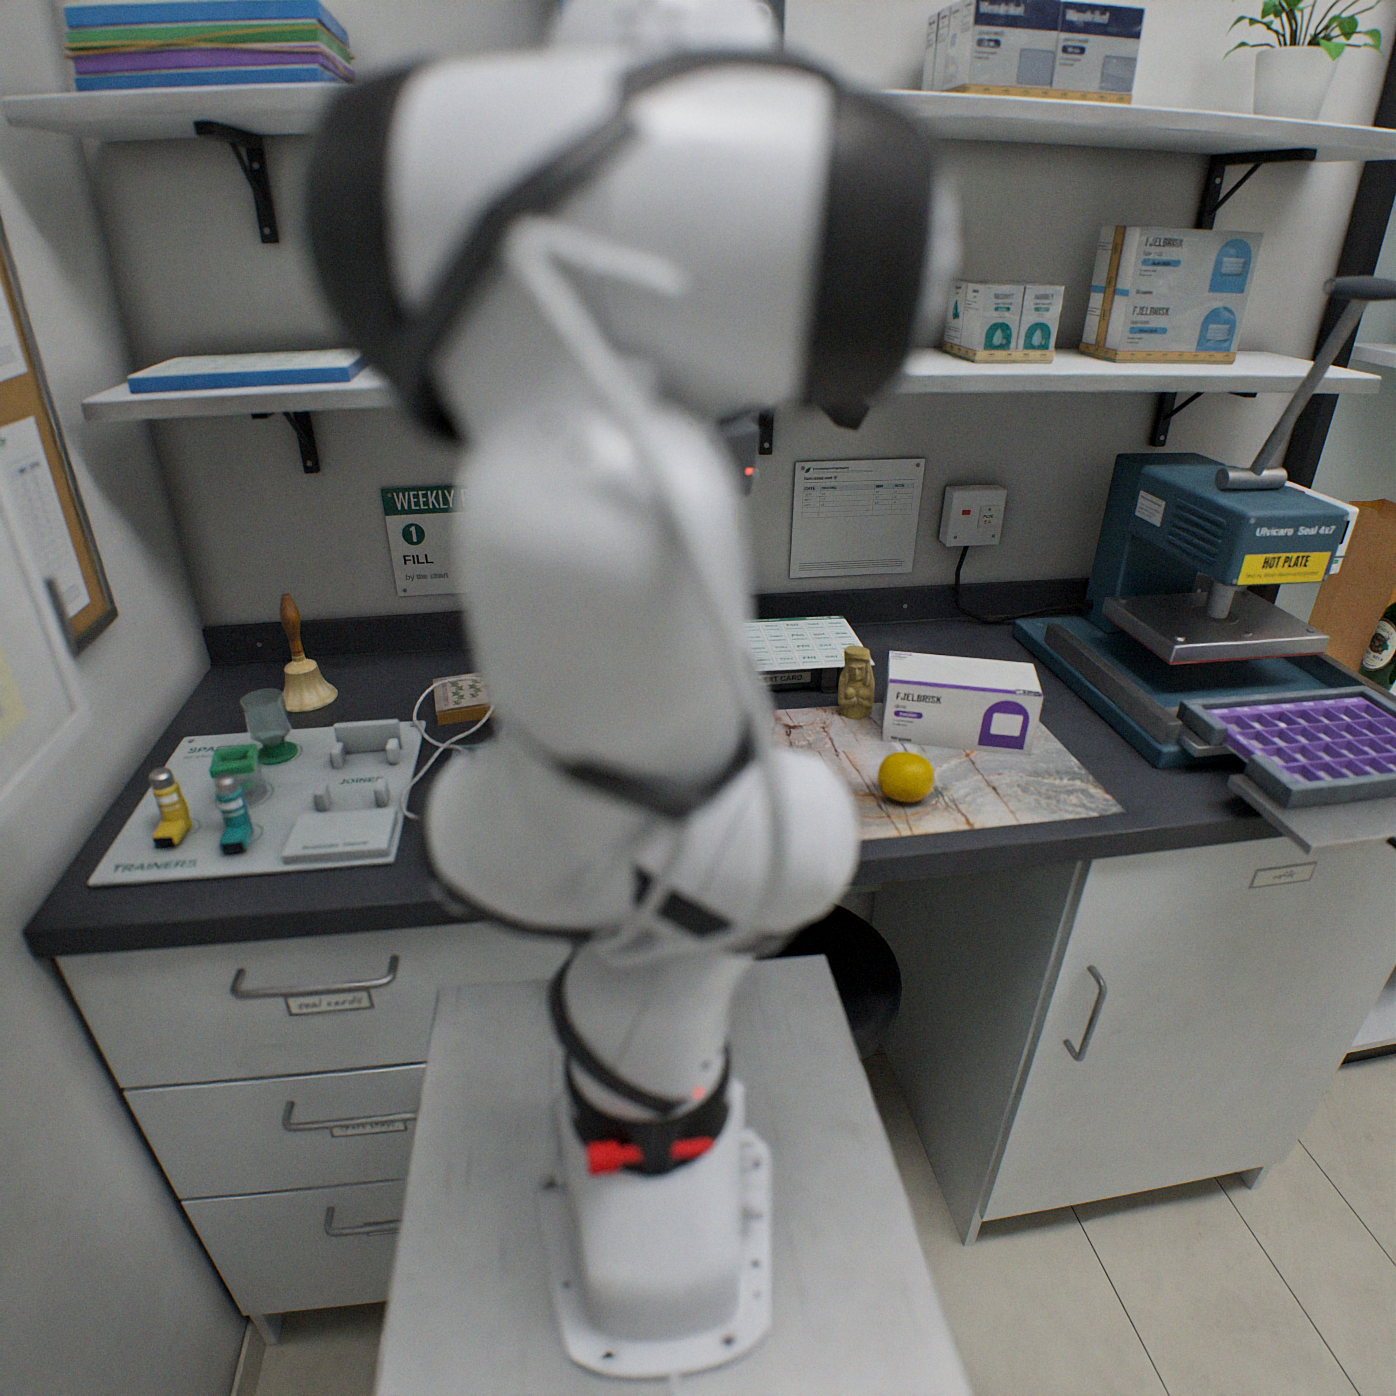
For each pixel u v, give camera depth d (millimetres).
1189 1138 1347
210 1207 1085
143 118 838
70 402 981
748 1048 788
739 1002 835
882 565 1445
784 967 875
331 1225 1096
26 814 857
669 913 480
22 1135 799
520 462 264
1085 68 977
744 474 831
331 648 1362
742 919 484
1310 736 1050
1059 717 1206
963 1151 1418
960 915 1380
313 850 914
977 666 1147
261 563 1298
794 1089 749
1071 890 1054
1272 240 1281
